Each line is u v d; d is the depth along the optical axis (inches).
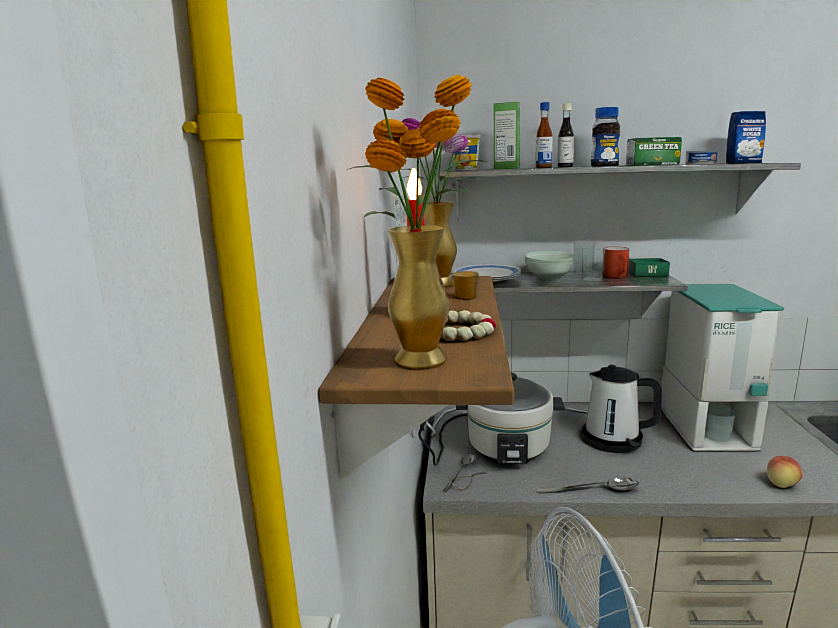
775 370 70.63
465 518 55.93
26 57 6.93
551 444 63.67
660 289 60.11
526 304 71.67
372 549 32.64
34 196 7.12
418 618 59.67
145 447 9.94
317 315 21.55
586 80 63.55
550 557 32.76
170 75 10.86
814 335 68.86
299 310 19.27
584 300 70.78
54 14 7.65
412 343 22.79
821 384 70.53
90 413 8.20
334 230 24.40
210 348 12.58
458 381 21.46
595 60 62.86
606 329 71.35
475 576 57.83
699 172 65.09
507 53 63.59
